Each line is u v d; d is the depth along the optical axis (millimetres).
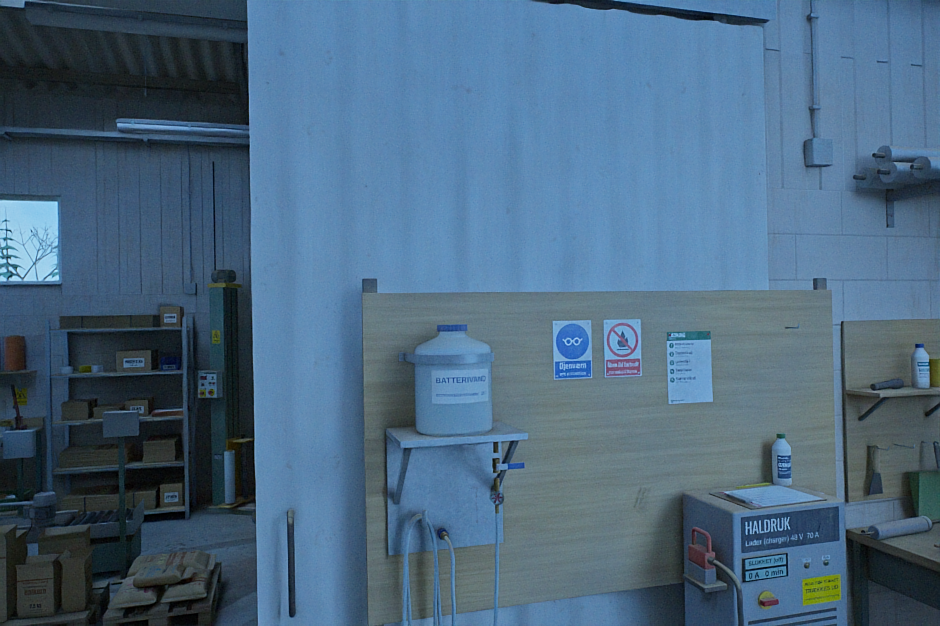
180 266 7111
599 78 2642
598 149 2637
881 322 3060
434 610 2237
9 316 6681
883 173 2868
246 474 6859
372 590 2250
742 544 2266
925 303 3158
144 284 7022
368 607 2246
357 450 2355
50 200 6854
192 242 7146
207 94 7163
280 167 2312
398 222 2420
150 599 4149
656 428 2545
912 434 3099
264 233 2295
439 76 2468
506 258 2529
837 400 3015
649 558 2530
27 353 6719
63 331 6275
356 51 2371
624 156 2649
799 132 2978
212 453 6865
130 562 5098
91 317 6393
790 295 2716
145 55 6425
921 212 3159
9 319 6681
